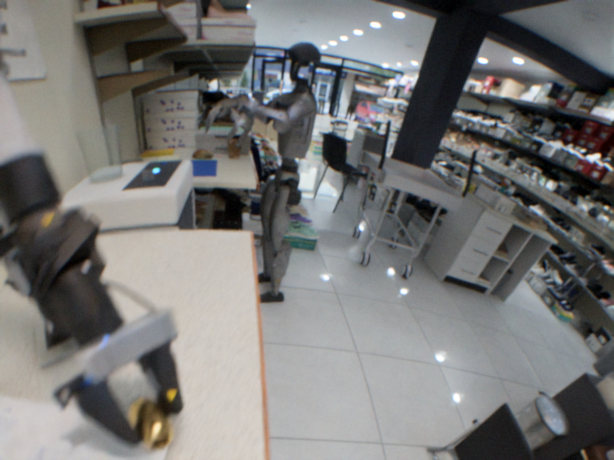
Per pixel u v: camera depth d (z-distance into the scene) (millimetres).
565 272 2184
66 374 400
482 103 2674
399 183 1293
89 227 209
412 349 1567
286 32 2922
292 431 1289
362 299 1762
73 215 201
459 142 3077
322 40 3106
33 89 385
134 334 227
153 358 299
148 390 386
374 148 2734
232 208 1854
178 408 329
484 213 1360
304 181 3104
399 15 1521
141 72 579
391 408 1361
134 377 396
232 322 447
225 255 548
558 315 2054
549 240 1326
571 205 1741
